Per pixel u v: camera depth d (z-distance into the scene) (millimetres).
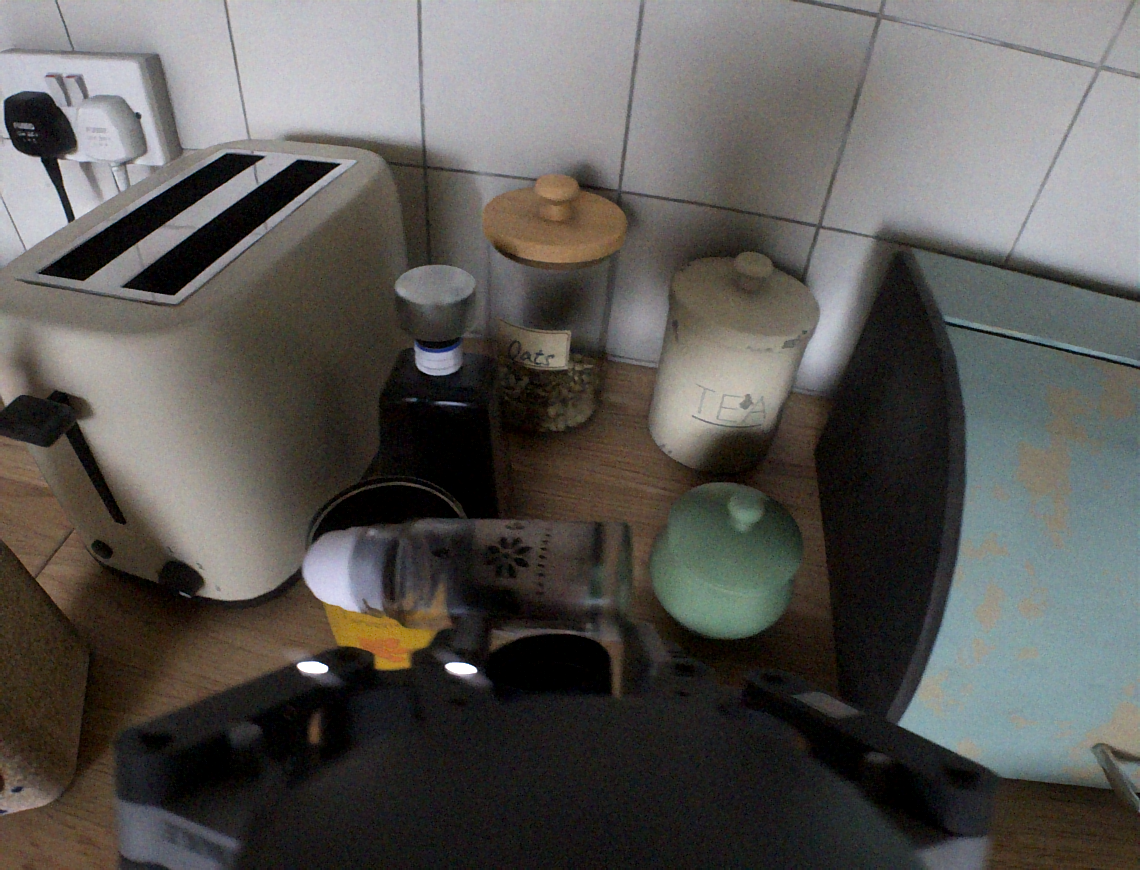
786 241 501
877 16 384
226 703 104
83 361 271
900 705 308
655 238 519
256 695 109
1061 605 292
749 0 392
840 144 444
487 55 441
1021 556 293
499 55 440
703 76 430
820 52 405
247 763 94
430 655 139
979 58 387
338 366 390
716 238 510
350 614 291
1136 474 300
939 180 446
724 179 477
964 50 386
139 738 87
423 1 421
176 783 86
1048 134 408
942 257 403
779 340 422
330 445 400
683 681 121
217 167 413
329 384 383
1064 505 295
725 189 482
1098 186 423
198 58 465
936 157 436
